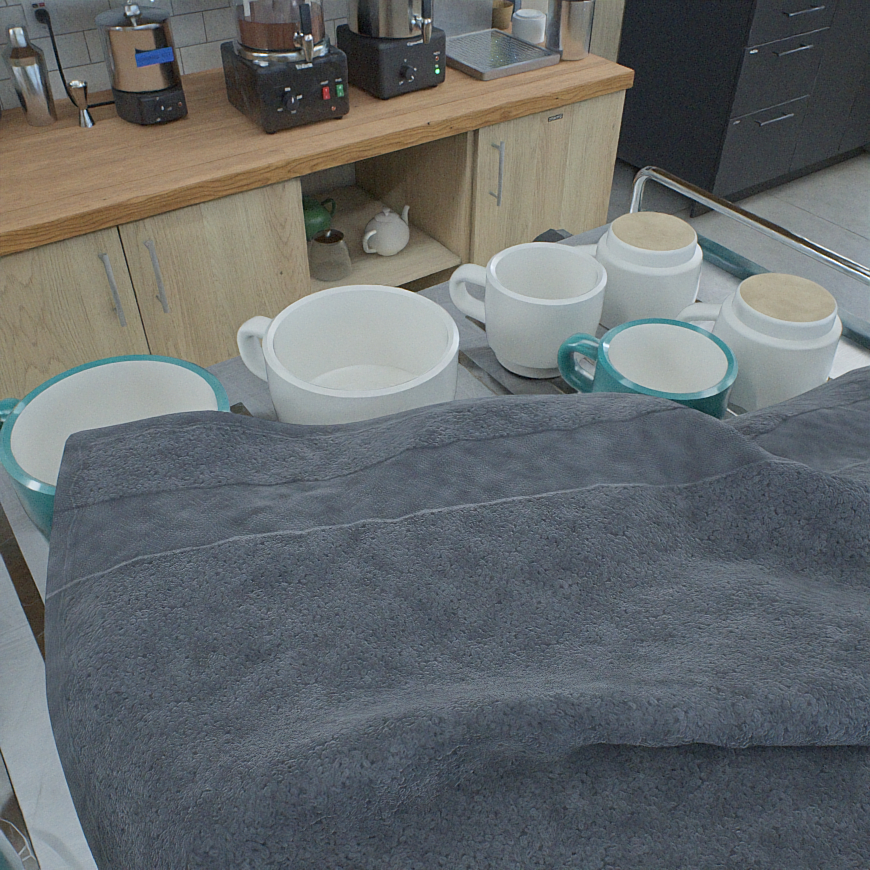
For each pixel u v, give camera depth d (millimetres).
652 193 3765
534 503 297
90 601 267
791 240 481
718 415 378
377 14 1971
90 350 1819
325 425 352
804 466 299
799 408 350
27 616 336
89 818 232
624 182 3848
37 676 317
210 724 231
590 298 422
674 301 473
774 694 220
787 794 219
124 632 254
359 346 434
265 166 1799
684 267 466
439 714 213
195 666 247
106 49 1851
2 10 1913
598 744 230
